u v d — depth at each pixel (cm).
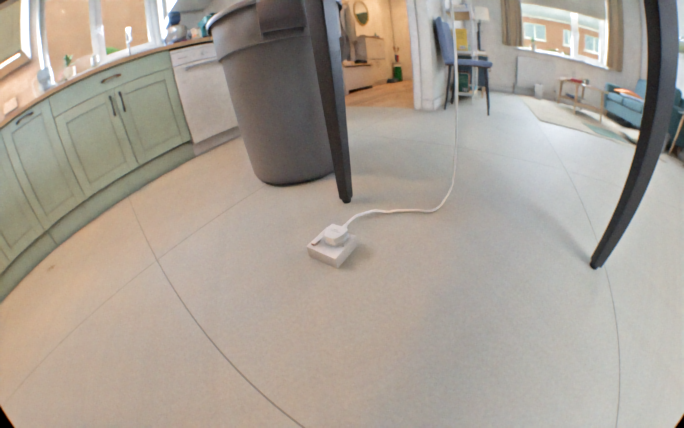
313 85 70.8
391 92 307.0
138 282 49.9
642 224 36.9
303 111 73.6
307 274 50.9
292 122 74.3
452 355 30.5
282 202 79.3
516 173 77.6
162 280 50.9
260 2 47.8
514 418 17.9
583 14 148.1
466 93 200.3
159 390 25.0
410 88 343.9
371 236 59.4
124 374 25.5
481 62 139.2
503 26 246.5
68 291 42.7
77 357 23.8
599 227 43.9
